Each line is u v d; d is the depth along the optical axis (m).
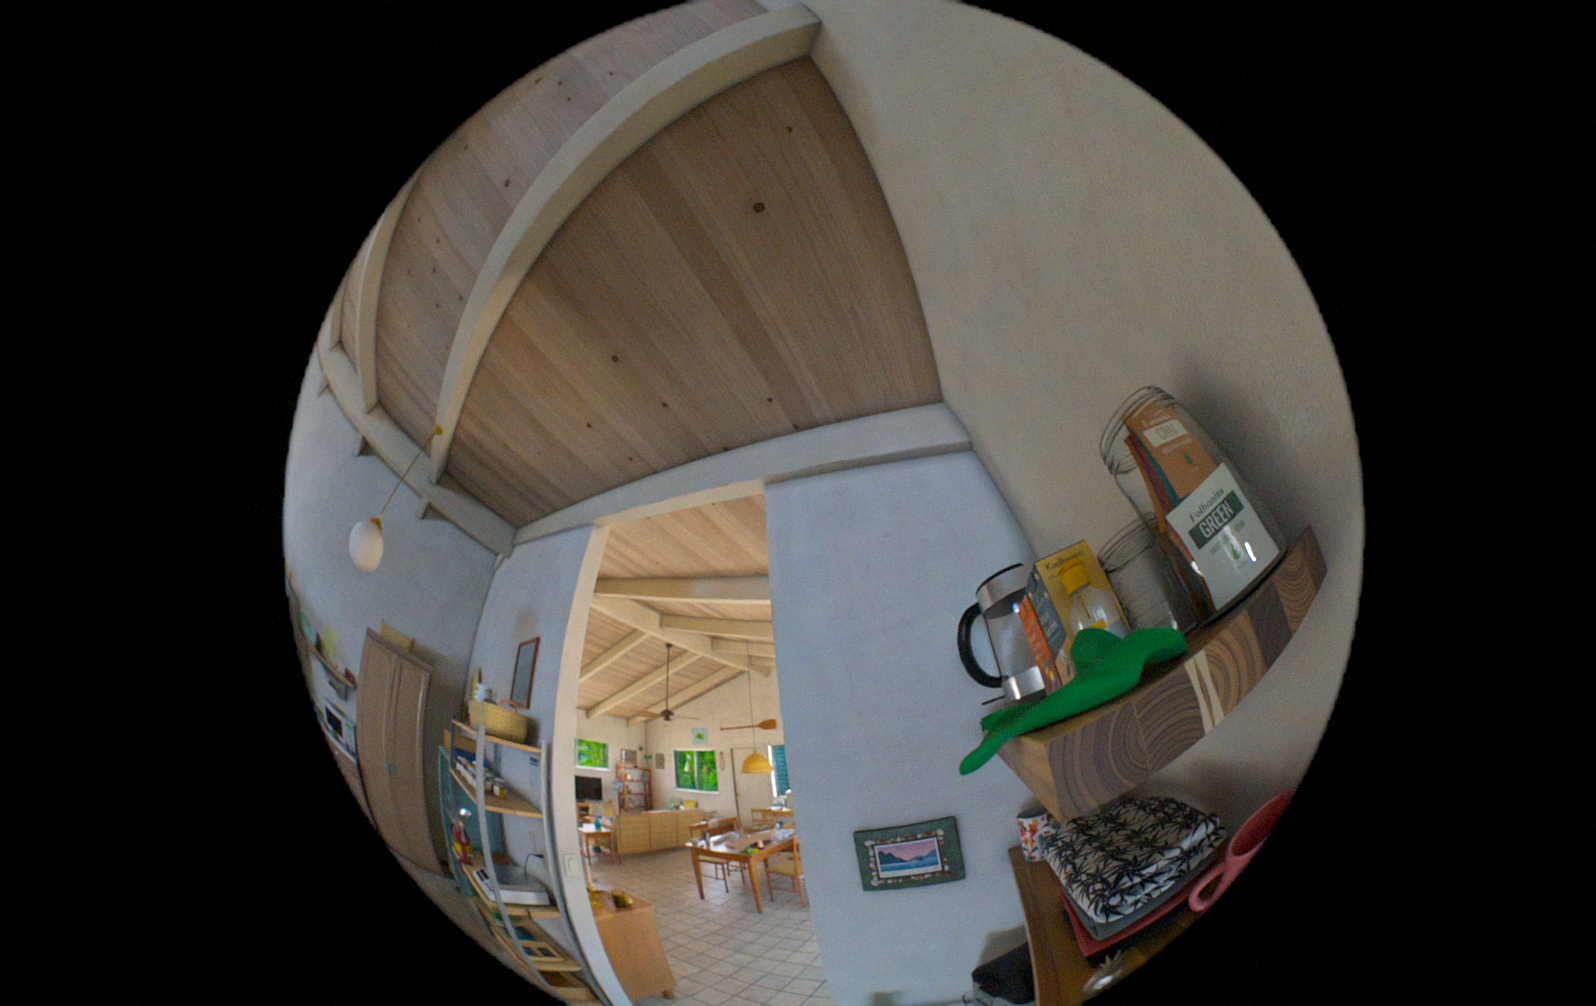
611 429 1.307
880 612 0.788
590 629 4.131
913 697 0.648
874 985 0.216
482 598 2.342
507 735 0.838
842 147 0.409
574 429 1.315
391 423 1.088
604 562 2.954
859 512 0.978
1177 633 0.090
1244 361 0.070
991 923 0.269
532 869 0.554
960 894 0.347
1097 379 0.267
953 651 0.667
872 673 0.714
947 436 0.940
